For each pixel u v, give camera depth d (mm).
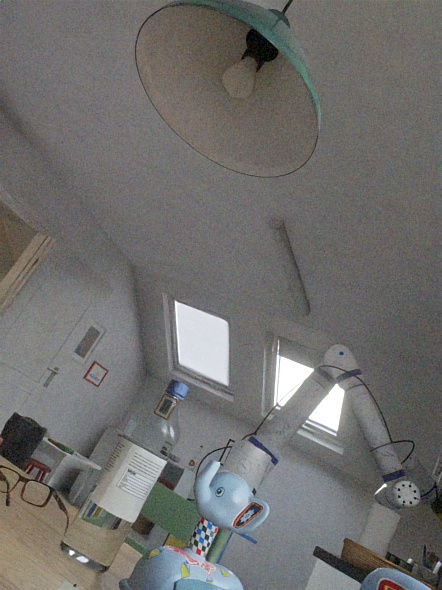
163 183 3408
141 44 819
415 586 213
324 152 2346
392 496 1848
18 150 3844
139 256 5057
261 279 4022
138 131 2991
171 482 5574
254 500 669
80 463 4567
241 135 973
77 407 5375
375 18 1665
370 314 3611
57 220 4363
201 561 651
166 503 1417
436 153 2031
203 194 3264
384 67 1806
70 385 5169
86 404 5489
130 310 5627
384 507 1786
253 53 842
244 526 648
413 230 2531
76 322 4671
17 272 4263
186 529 1357
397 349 3925
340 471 5123
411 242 2626
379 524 1766
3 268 6683
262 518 646
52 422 5115
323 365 2076
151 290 5451
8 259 6705
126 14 2207
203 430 5758
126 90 2693
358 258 3017
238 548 5066
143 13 2152
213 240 3818
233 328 5135
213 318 5227
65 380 5081
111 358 5608
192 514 1371
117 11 2218
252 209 3120
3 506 753
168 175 3276
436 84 1765
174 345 5838
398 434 4472
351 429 4768
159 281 5300
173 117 958
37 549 647
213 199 3256
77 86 2897
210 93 953
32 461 4531
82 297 4664
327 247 3079
